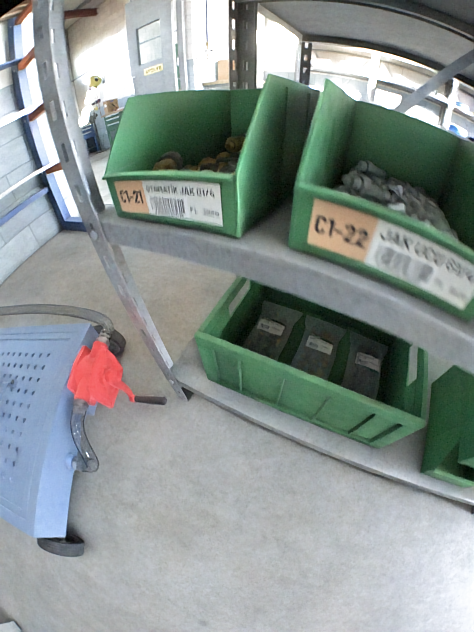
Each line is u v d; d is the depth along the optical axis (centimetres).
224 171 20.9
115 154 15.8
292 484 51.8
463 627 20.1
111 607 31.5
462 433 32.4
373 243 13.1
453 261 10.8
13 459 34.4
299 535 45.1
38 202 98.9
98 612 29.7
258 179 15.2
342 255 14.9
